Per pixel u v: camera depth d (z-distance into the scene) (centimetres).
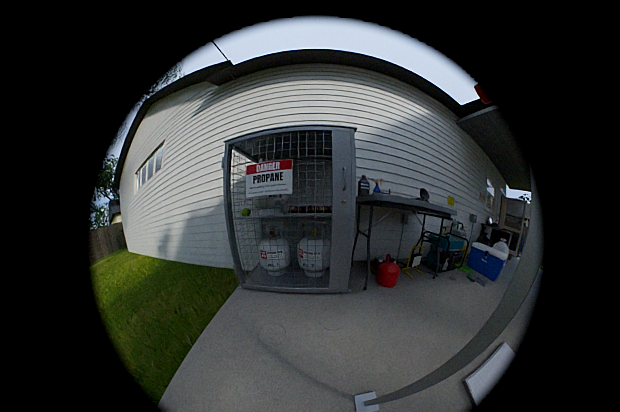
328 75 64.8
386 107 80.8
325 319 66.8
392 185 116.5
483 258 71.7
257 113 86.0
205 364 26.6
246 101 76.6
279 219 130.0
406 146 98.6
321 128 53.0
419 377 22.4
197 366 23.5
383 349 42.9
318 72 62.5
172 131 67.5
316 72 62.5
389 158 106.1
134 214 107.1
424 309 61.0
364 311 70.8
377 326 57.8
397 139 96.3
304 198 123.1
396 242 138.2
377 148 102.9
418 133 88.9
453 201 115.5
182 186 108.5
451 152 89.3
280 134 56.3
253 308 71.6
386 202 69.9
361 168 112.2
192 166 101.0
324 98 81.5
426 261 123.8
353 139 55.0
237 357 36.9
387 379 27.5
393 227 131.9
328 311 73.2
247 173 61.2
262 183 63.7
